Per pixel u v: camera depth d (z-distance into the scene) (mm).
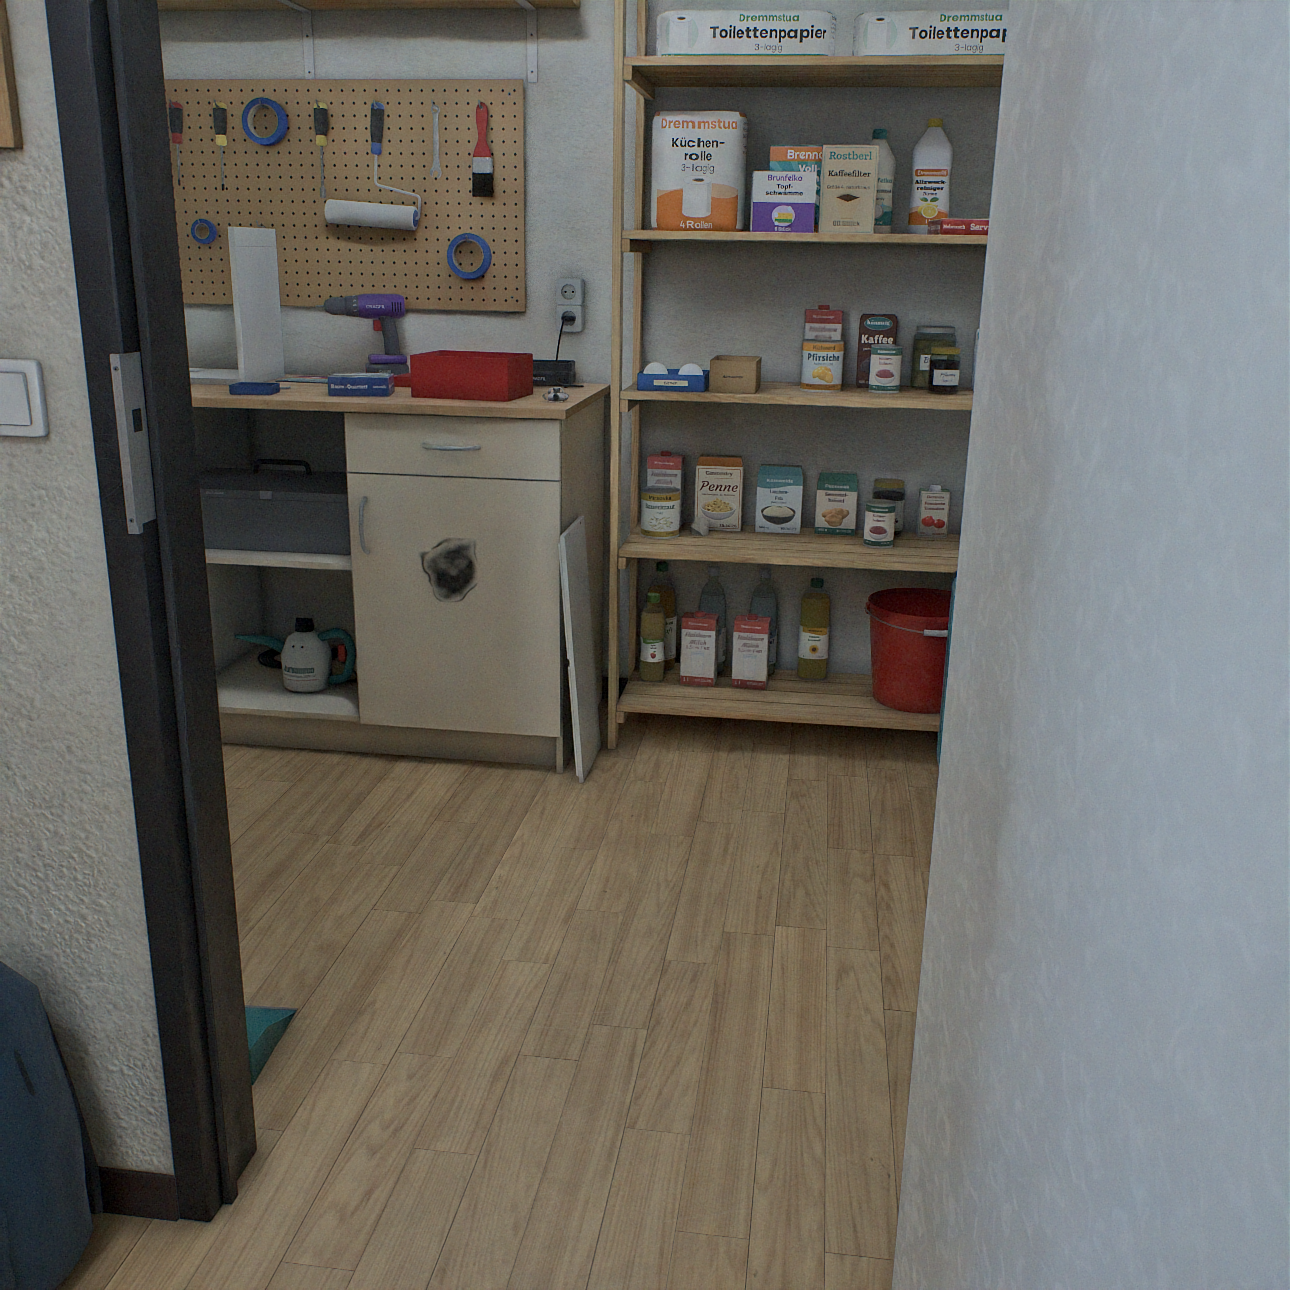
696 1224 1655
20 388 1343
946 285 3175
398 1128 1827
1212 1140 741
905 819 2863
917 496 3336
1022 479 1056
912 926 2404
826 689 3347
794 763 3169
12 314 1335
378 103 3187
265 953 2274
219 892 1613
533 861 2635
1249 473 700
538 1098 1897
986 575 1148
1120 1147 866
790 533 3307
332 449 3497
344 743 3189
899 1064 1992
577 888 2526
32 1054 1450
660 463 3317
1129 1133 852
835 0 3026
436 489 2896
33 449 1376
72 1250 1525
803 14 2776
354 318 3408
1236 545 714
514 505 2881
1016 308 1070
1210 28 744
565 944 2321
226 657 3450
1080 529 935
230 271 3399
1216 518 736
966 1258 1205
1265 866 684
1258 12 691
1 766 1499
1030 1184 1036
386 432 2874
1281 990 668
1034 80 1029
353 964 2244
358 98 3224
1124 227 860
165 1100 1609
